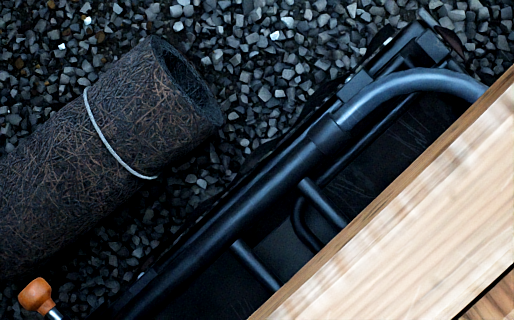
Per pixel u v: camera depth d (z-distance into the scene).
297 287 0.116
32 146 0.875
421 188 0.108
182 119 0.837
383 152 0.729
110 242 0.980
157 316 0.761
